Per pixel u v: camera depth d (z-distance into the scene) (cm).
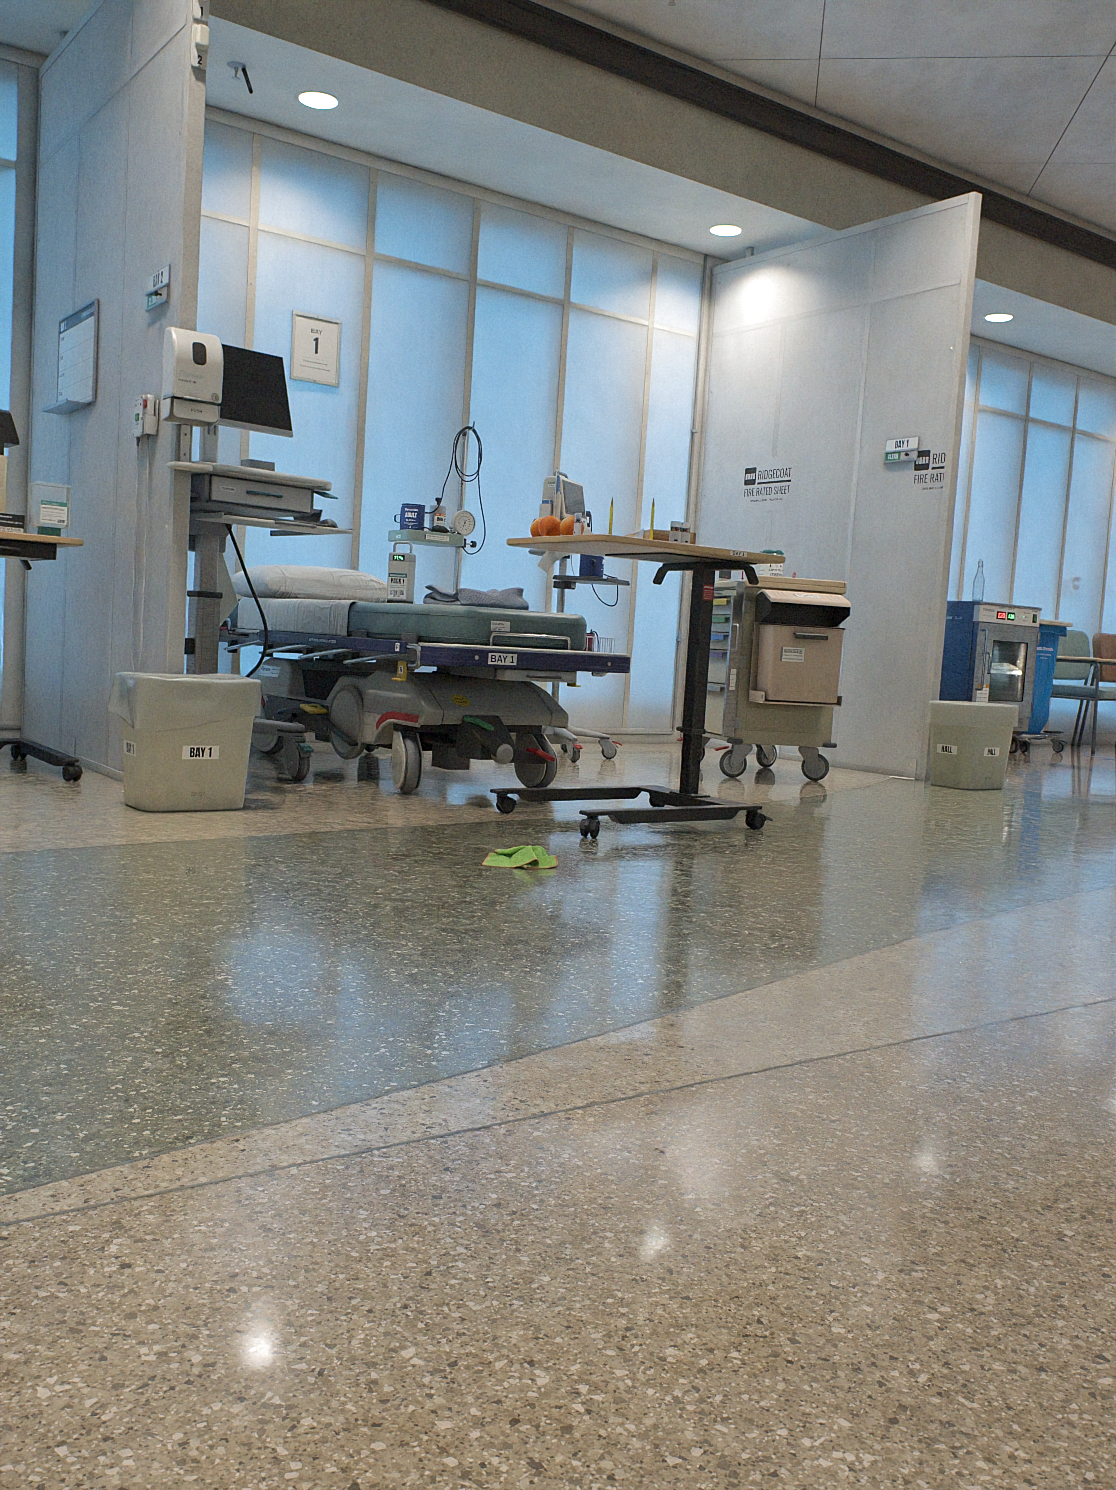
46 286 515.2
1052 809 525.9
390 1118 150.6
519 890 290.6
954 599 897.2
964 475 890.0
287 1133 144.3
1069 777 688.1
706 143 623.3
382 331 624.9
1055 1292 118.3
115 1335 101.9
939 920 285.7
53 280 507.0
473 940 240.5
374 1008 193.7
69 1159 134.0
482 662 415.5
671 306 726.4
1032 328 853.1
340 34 510.7
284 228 591.2
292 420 602.9
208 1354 100.1
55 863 289.0
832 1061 181.8
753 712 568.6
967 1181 142.5
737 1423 95.3
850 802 506.6
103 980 199.7
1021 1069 183.4
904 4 550.6
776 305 699.0
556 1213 128.3
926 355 618.6
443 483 652.9
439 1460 89.0
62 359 491.9
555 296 680.6
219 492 433.5
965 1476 90.7
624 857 344.0
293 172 591.0
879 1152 149.3
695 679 423.3
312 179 596.6
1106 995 228.3
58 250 501.2
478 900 276.9
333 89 540.6
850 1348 106.6
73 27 483.5
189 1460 87.4
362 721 468.0
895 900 306.2
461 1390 97.4
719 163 629.2
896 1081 174.8
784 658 551.1
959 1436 95.4
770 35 585.6
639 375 718.1
